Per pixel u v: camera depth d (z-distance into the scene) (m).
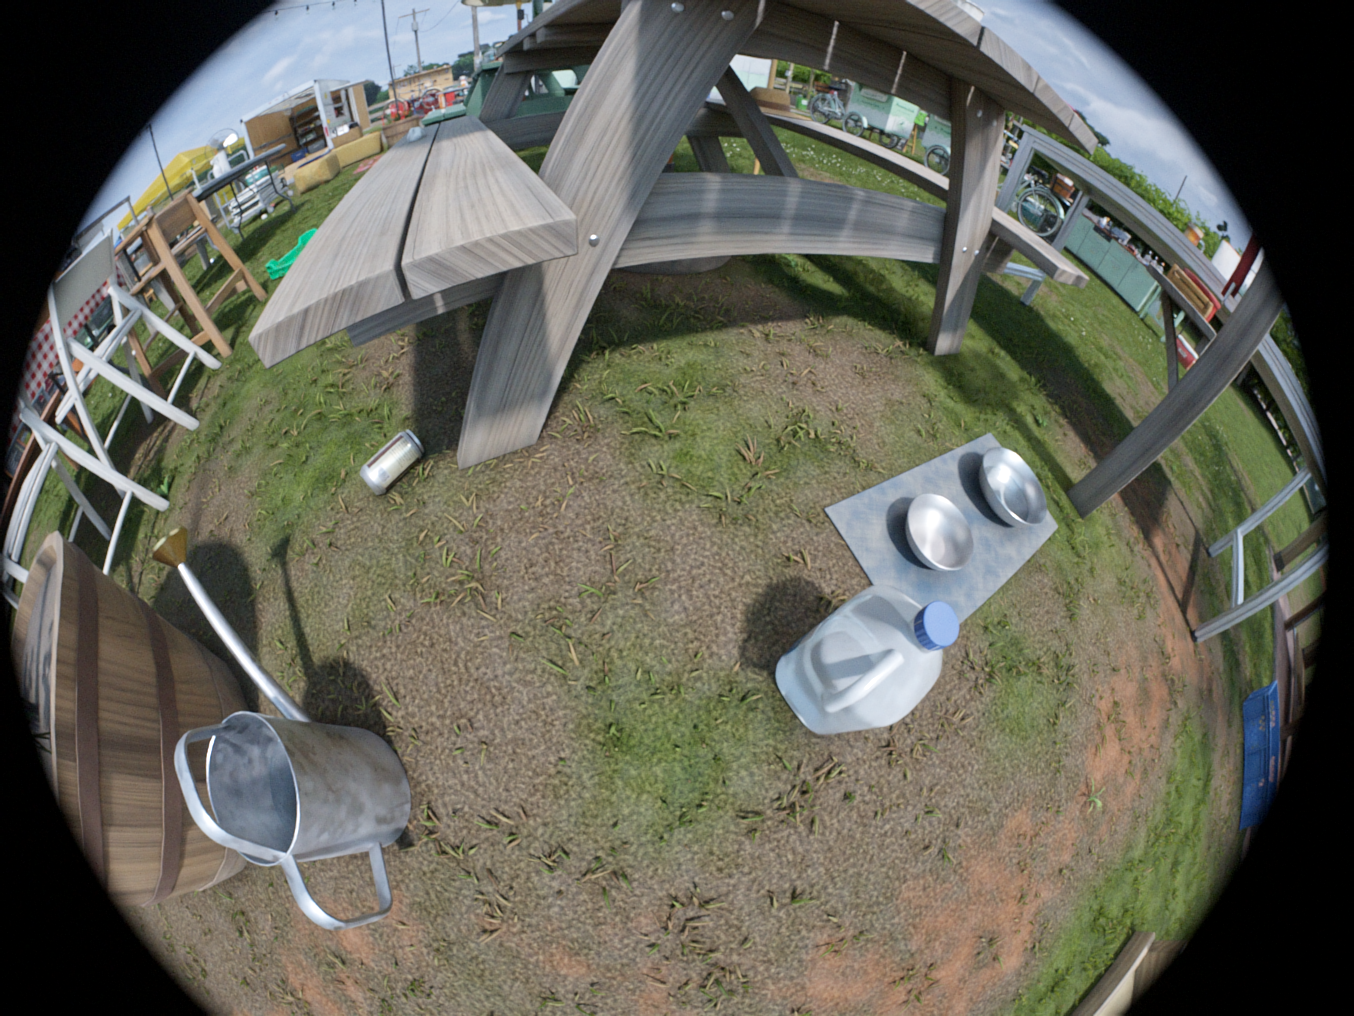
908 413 0.847
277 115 3.788
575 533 0.657
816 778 0.499
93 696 0.124
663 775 0.498
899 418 0.835
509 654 0.562
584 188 0.378
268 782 0.325
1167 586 0.679
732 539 0.667
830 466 0.750
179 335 0.685
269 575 0.575
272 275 1.213
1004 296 1.398
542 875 0.418
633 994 0.333
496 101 0.892
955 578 0.650
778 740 0.525
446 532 0.644
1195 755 0.411
